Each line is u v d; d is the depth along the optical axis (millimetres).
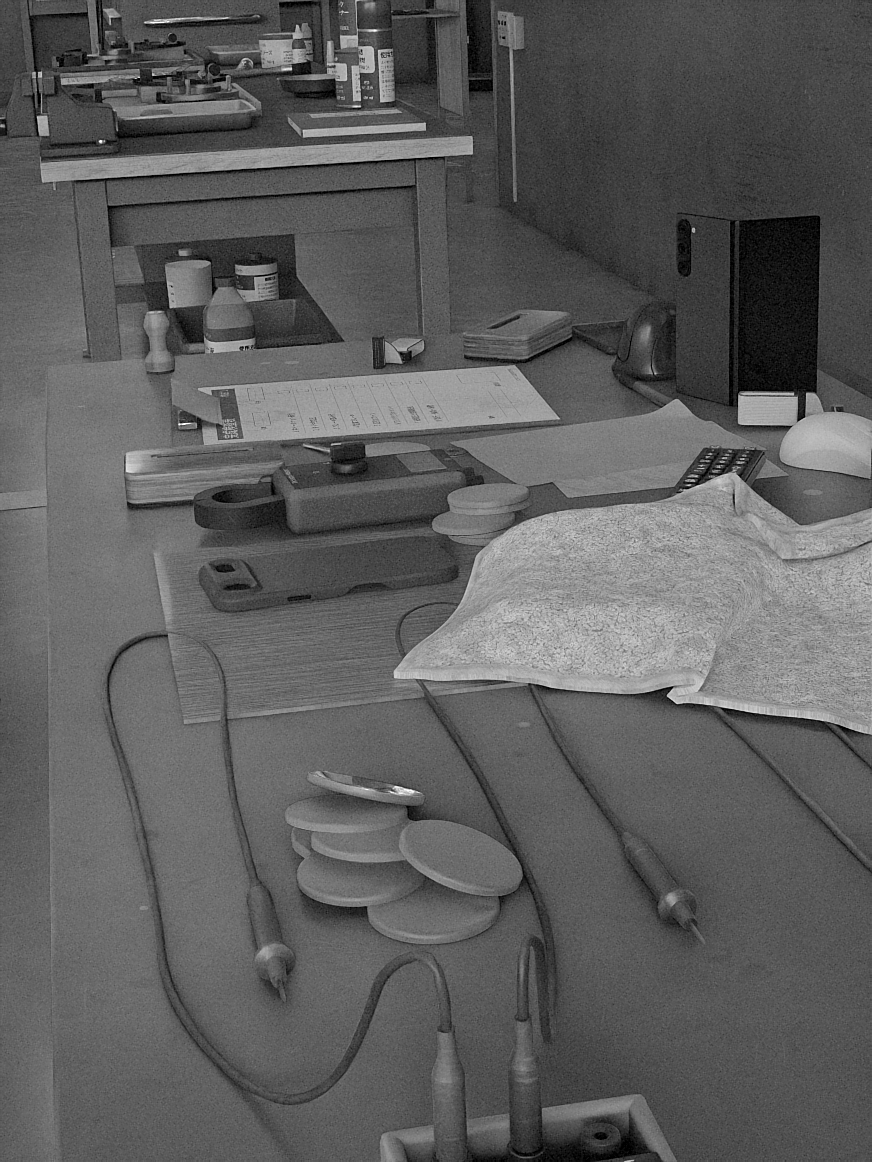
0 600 3456
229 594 1183
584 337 1894
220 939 805
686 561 1133
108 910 833
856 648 1072
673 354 1740
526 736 993
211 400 1689
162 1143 671
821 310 4597
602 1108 614
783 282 1601
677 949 783
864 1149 651
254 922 799
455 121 11327
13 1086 1989
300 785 947
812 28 4471
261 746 994
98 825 913
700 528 1173
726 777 936
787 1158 648
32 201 8670
